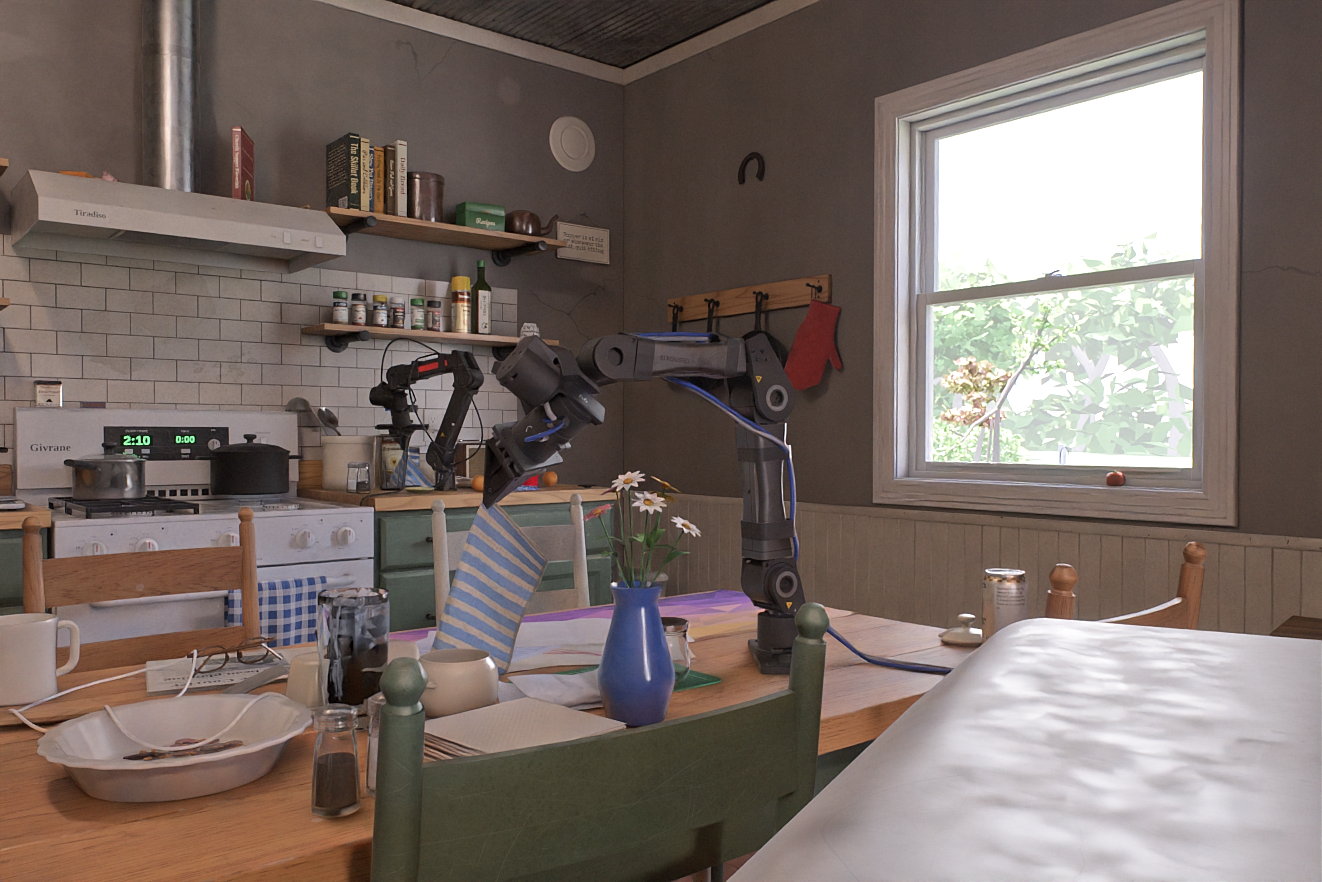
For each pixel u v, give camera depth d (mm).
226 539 2533
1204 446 2395
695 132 3786
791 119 3413
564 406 1289
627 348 1331
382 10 3447
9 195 2787
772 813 1204
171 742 1061
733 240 3633
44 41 2835
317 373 3333
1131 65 2589
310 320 3317
